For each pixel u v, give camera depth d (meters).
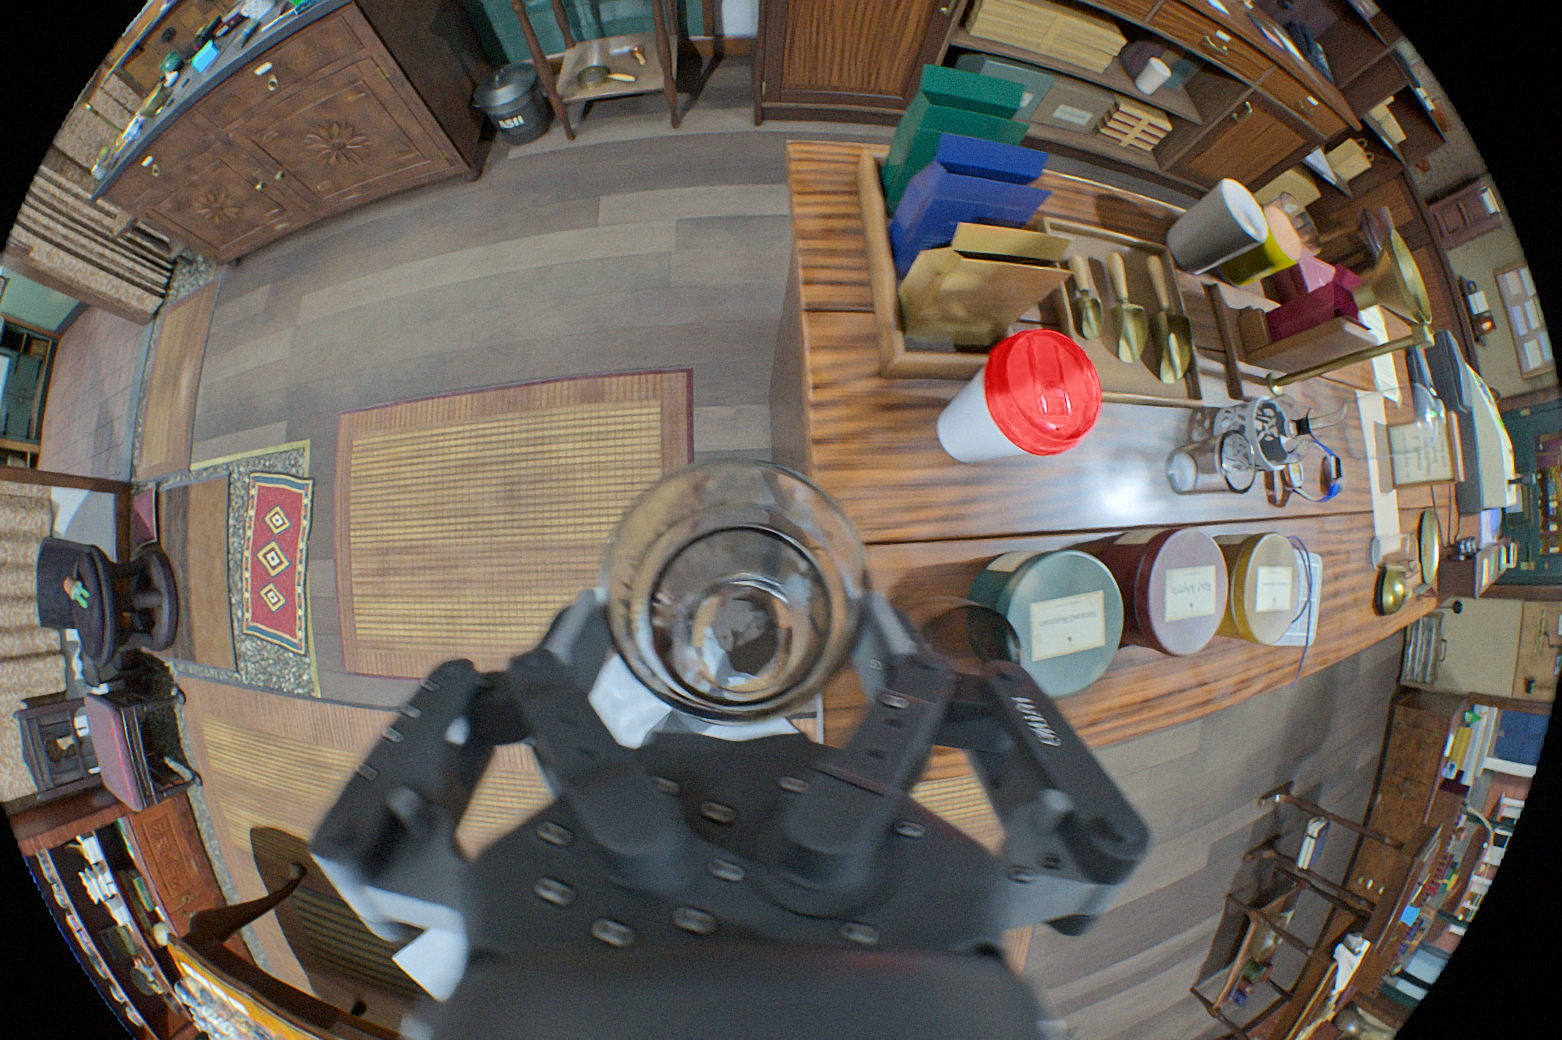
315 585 1.303
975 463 0.450
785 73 1.179
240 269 1.321
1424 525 0.488
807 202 0.454
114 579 0.924
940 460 0.449
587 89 1.210
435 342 1.346
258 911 0.916
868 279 0.453
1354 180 0.944
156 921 0.761
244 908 0.870
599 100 1.395
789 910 0.055
